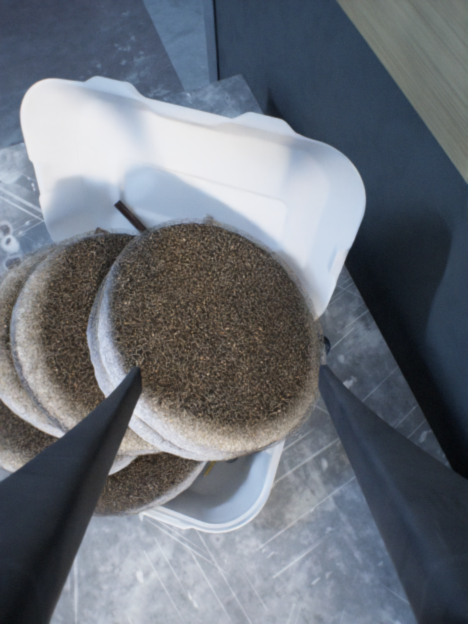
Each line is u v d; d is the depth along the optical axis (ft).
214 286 0.828
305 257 1.018
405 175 1.004
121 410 0.471
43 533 0.282
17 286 0.876
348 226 0.847
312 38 1.183
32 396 0.711
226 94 1.546
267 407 0.772
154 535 1.057
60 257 0.828
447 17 0.641
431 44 0.692
